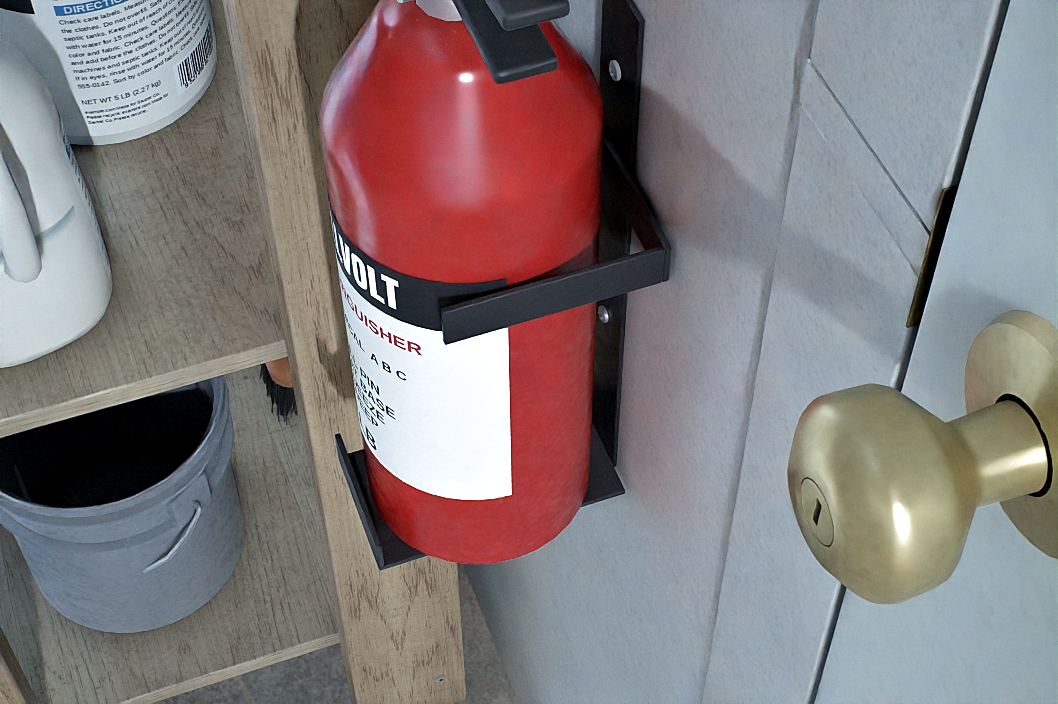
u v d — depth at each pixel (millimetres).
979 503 416
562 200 642
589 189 659
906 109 451
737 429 663
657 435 773
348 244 673
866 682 600
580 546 993
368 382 740
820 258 534
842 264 519
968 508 403
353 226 659
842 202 506
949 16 416
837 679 628
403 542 830
